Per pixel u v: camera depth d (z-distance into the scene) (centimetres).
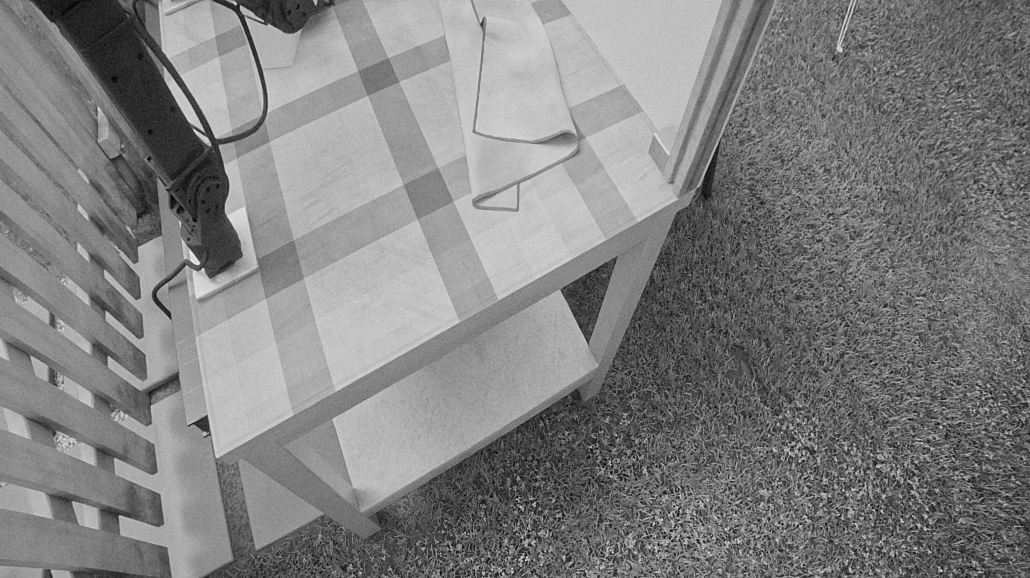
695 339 145.5
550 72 77.8
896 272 156.6
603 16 78.8
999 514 121.8
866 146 180.9
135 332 129.8
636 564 119.8
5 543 67.9
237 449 55.2
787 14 214.4
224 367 58.6
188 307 62.0
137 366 124.0
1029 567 116.3
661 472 129.1
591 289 151.4
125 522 117.7
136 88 42.7
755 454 131.0
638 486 126.8
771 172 173.5
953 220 168.6
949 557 119.4
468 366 115.1
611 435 133.3
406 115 76.0
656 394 136.2
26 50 110.5
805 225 163.2
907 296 152.9
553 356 116.7
